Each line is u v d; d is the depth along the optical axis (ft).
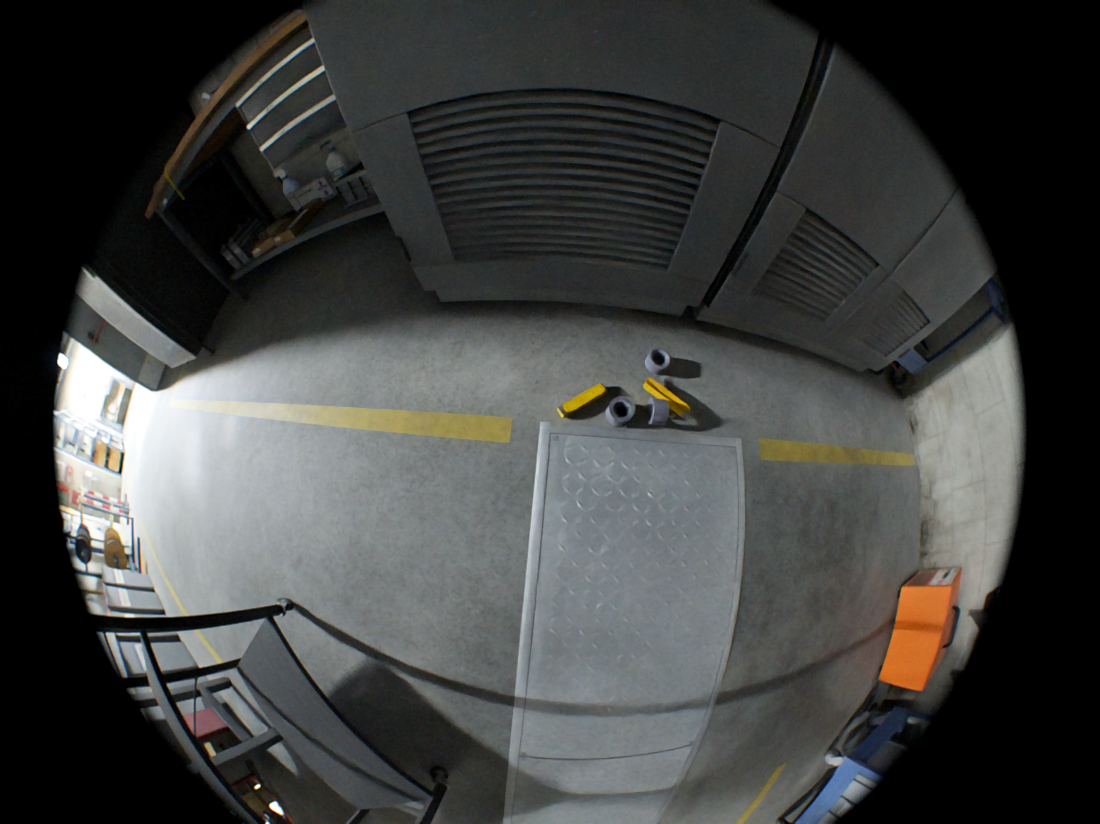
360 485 1.655
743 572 1.371
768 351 1.858
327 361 2.000
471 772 0.946
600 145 0.762
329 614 1.362
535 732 1.099
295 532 1.550
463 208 1.122
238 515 1.581
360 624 1.354
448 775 0.885
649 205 1.008
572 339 1.916
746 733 0.876
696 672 1.173
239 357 2.216
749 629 1.231
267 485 1.670
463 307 2.059
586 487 1.597
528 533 1.540
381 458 1.708
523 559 1.495
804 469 1.537
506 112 0.624
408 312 2.087
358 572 1.472
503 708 1.179
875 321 0.994
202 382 2.221
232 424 1.897
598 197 1.022
